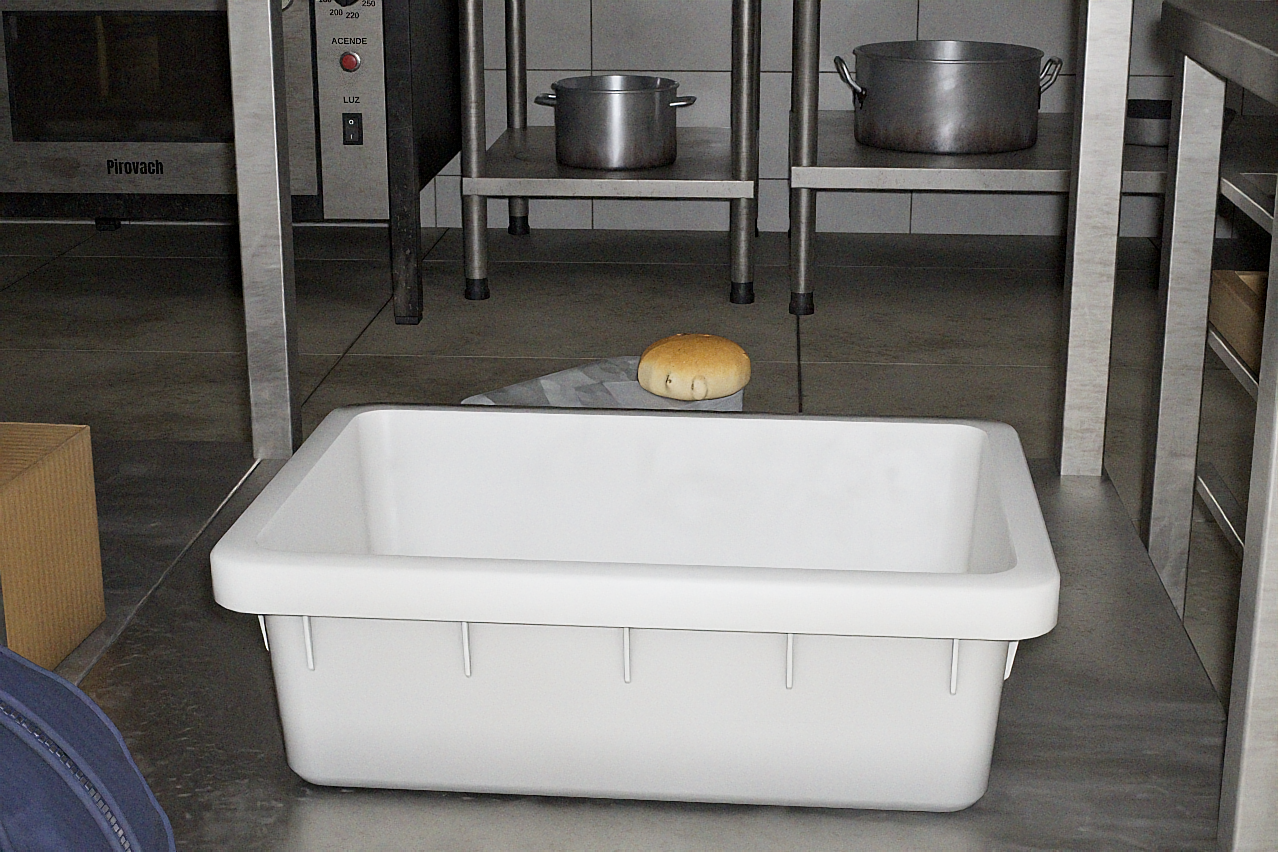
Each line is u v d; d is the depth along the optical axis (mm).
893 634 1051
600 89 3412
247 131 1667
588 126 3246
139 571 1483
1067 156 3186
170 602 1425
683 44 3715
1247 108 3680
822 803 1118
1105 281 1656
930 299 3263
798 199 3108
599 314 3162
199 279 3408
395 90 2992
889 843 1088
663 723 1107
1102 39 1600
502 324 3099
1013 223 3770
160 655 1334
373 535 1364
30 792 799
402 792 1146
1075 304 1663
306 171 3018
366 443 1352
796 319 3135
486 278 3259
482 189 3204
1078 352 1674
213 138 3011
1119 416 2618
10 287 3352
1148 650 1342
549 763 1122
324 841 1090
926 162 3126
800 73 3053
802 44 3039
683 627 1061
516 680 1106
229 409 2650
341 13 2961
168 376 2808
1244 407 2659
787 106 3736
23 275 3442
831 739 1101
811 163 3091
